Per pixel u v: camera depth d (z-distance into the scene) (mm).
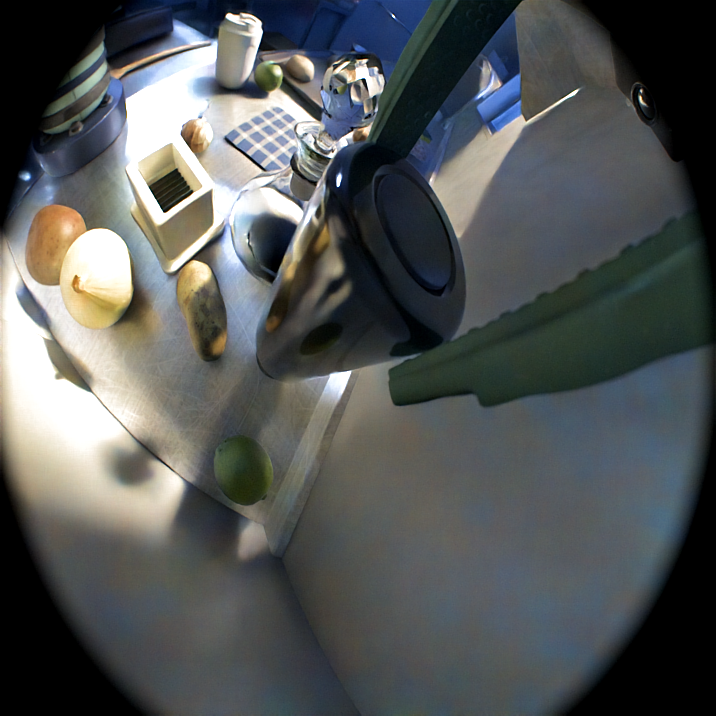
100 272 91
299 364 106
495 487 79
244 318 239
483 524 74
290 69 308
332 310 57
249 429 226
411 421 152
